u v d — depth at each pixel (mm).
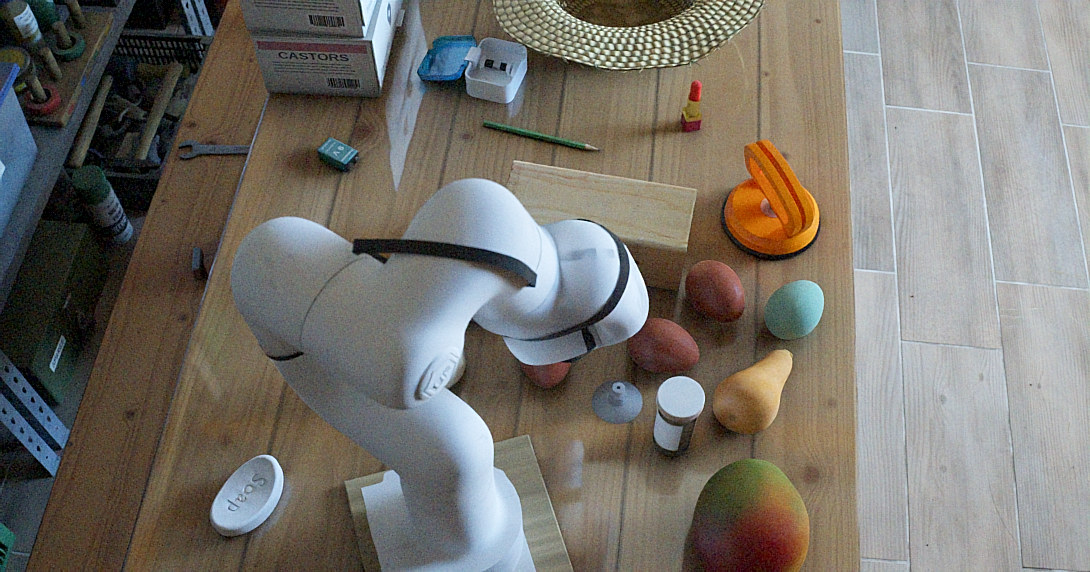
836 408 1234
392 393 730
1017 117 2455
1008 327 2169
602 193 1278
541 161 1417
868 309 2192
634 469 1199
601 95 1474
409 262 732
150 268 1748
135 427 1603
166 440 1217
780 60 1508
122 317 1701
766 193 1326
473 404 1240
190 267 1748
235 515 1142
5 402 1818
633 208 1268
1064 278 2229
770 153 1302
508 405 1239
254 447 1213
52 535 1515
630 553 1149
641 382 1253
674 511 1173
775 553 1050
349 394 926
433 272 728
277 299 750
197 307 1710
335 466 1201
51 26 2070
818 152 1424
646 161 1416
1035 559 1918
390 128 1447
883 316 2184
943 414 2071
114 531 1519
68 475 1562
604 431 1222
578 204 1271
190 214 1802
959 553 1927
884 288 2218
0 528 1891
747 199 1352
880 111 2462
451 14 1555
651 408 1236
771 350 1274
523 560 1131
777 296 1251
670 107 1463
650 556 1147
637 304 909
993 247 2270
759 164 1302
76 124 1982
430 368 731
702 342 1279
